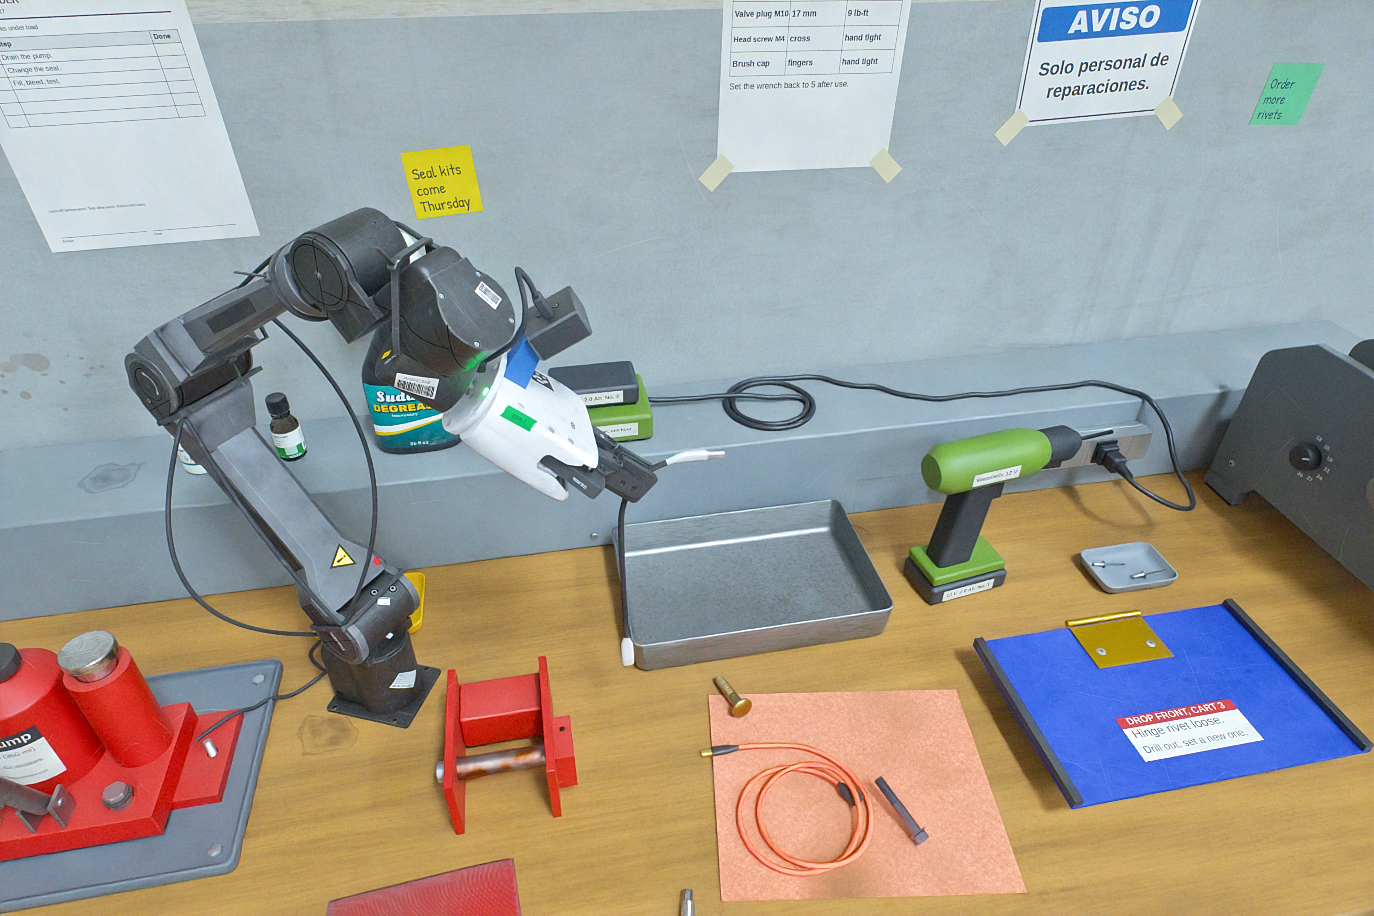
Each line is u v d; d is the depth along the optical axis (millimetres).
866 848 784
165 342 684
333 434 1076
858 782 833
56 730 752
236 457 788
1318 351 1028
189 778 818
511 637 991
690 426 1094
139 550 984
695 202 1048
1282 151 1166
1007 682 889
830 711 906
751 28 944
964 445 936
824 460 1105
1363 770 855
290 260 574
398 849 785
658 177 1021
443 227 1006
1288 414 1079
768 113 1001
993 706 915
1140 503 1193
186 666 955
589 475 651
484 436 607
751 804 819
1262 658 926
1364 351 1116
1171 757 827
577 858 779
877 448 1110
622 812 815
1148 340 1283
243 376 769
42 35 824
